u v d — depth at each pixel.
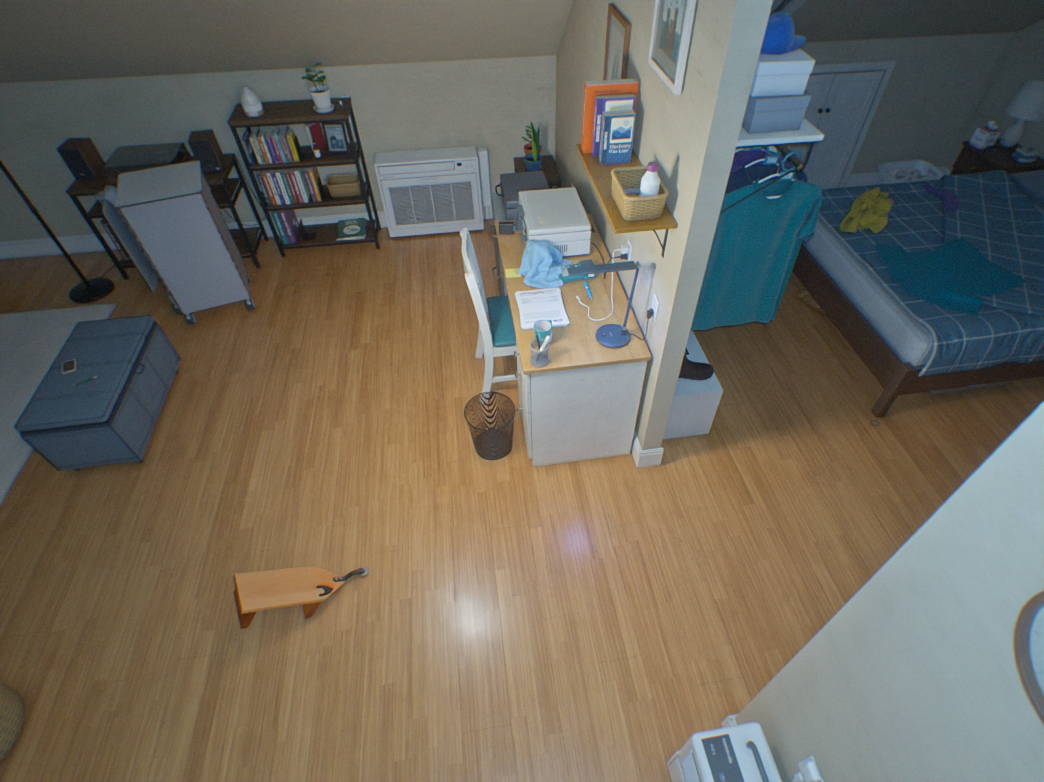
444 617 2.485
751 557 2.682
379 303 3.973
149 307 3.934
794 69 1.747
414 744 2.157
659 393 2.623
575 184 3.809
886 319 3.169
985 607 0.940
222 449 3.103
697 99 1.797
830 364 3.574
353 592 2.560
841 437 3.176
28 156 3.856
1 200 4.031
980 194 3.843
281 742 2.160
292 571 2.459
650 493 2.921
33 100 3.628
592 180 2.304
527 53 3.862
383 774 2.092
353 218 4.546
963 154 4.440
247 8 3.011
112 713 2.225
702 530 2.778
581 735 2.180
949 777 1.065
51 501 2.876
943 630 1.037
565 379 2.569
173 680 2.307
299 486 2.942
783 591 2.570
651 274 2.451
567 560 2.669
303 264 4.289
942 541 1.015
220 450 3.098
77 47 3.218
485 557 2.677
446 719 2.215
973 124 4.797
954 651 1.017
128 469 3.011
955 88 4.595
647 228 2.070
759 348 3.672
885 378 3.172
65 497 2.892
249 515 2.825
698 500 2.894
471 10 3.254
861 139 4.772
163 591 2.560
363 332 3.764
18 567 2.635
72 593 2.552
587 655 2.379
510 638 2.425
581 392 2.653
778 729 1.752
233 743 2.157
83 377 2.882
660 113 2.126
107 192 3.245
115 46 3.248
